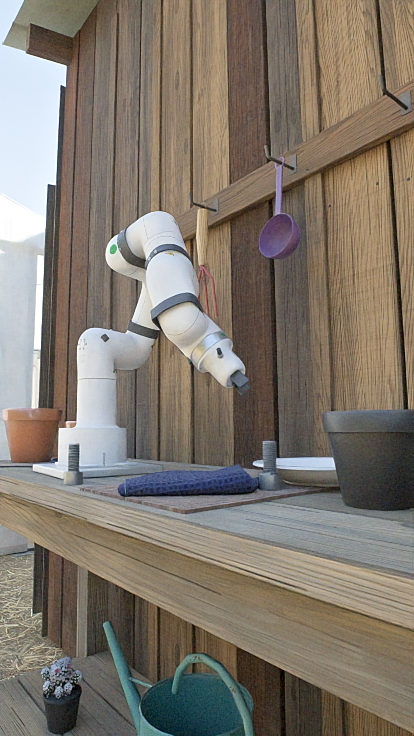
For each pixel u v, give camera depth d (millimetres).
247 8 1166
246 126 1136
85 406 923
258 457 1026
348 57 917
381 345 820
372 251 847
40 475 887
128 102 1625
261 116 1097
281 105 1051
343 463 510
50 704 965
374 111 837
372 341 834
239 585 451
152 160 1448
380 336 823
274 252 957
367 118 847
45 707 979
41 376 2181
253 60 1134
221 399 1138
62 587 1759
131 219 1543
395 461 481
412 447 486
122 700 1093
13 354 3228
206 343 779
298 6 1015
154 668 1246
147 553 577
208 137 1256
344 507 510
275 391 1012
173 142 1380
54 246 2024
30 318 3332
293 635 397
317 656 377
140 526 507
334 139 902
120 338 982
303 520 444
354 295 870
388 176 833
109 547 650
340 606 313
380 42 871
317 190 939
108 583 1486
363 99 884
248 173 1118
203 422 1184
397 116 801
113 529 552
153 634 1261
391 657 330
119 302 1563
